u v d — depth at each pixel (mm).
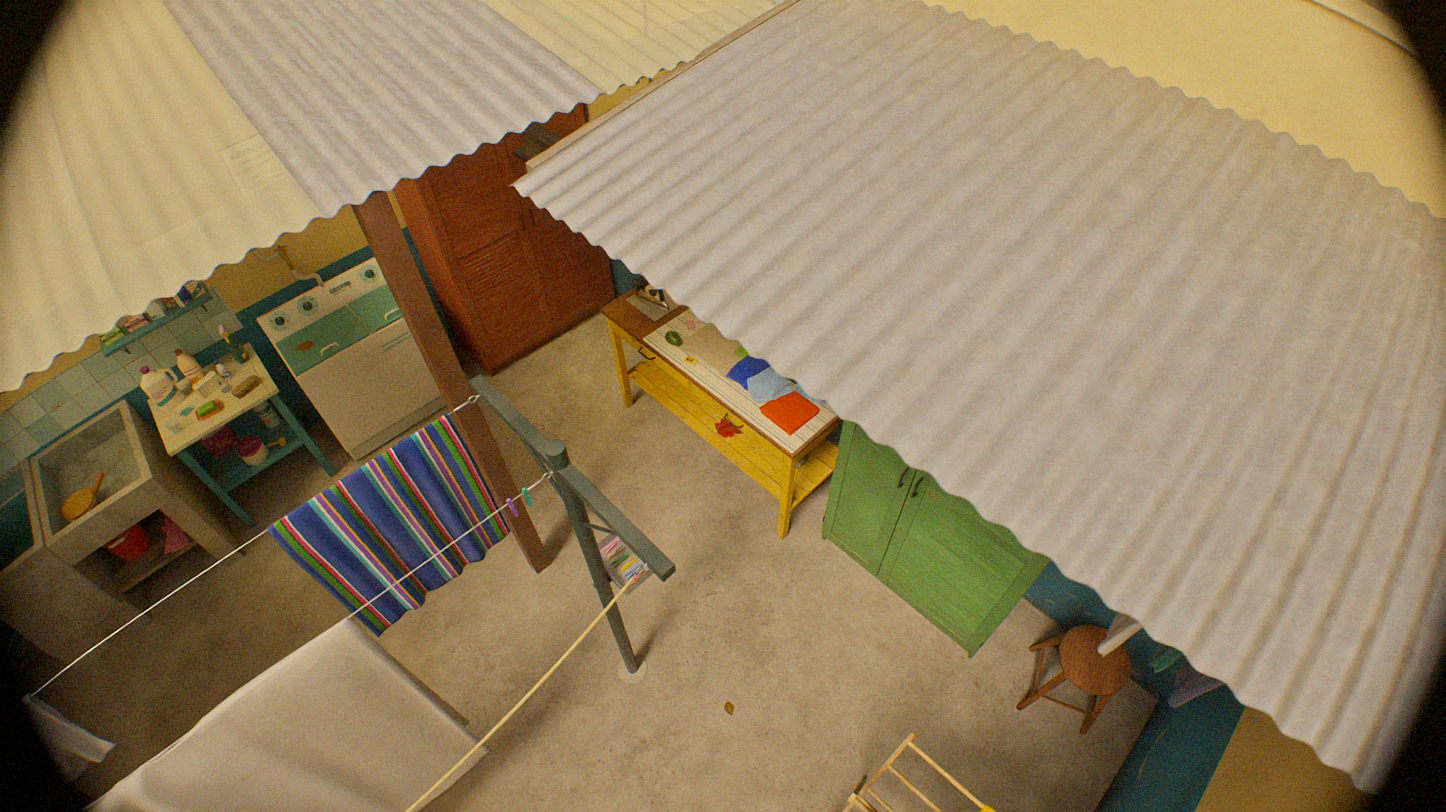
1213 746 2061
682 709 3045
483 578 3485
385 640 3252
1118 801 2512
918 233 1455
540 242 4087
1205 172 1473
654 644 3250
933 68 1827
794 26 2028
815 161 1655
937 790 2789
